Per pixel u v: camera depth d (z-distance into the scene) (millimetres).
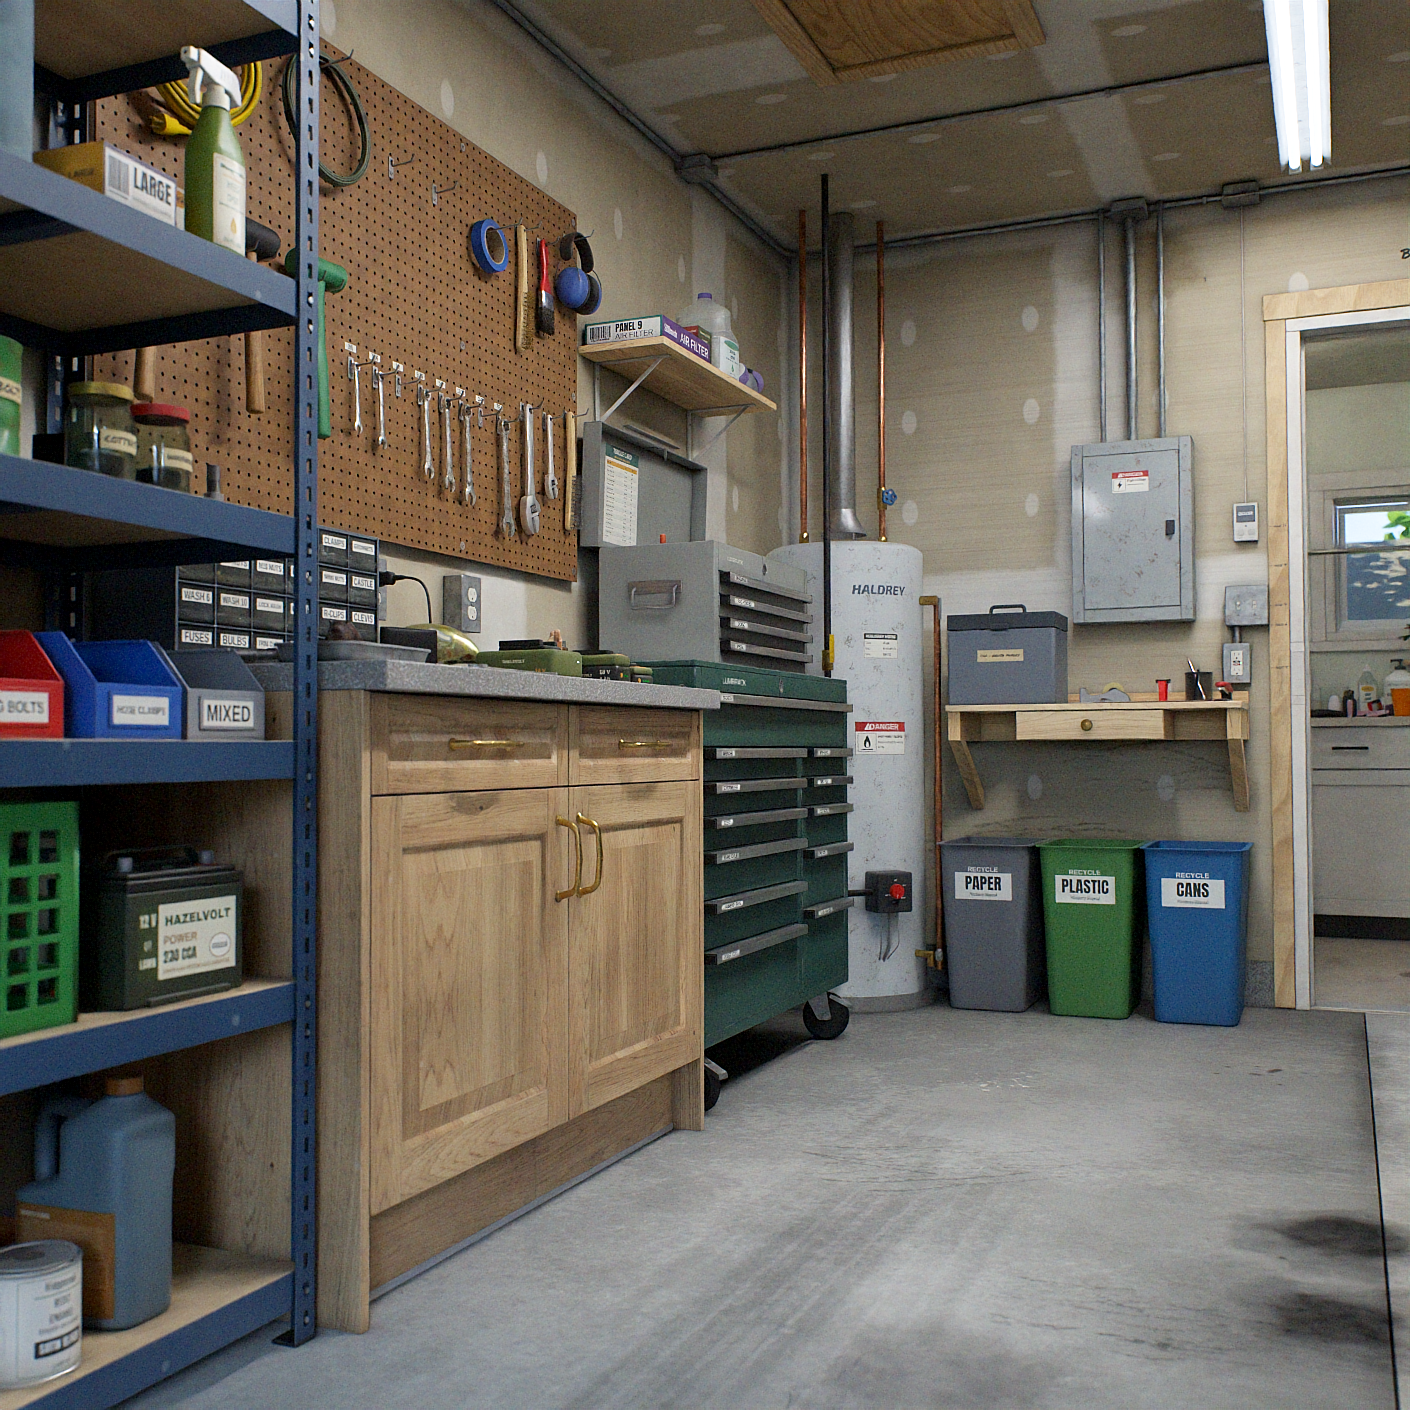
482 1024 2268
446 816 2183
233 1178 2066
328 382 2640
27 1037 1575
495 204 3289
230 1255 1999
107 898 1745
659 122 4010
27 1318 1587
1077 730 4355
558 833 2494
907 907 4375
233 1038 2072
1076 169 4346
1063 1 3369
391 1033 2049
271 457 2586
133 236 1707
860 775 4424
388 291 2913
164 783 2133
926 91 3827
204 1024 1795
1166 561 4492
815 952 3802
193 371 2413
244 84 2477
